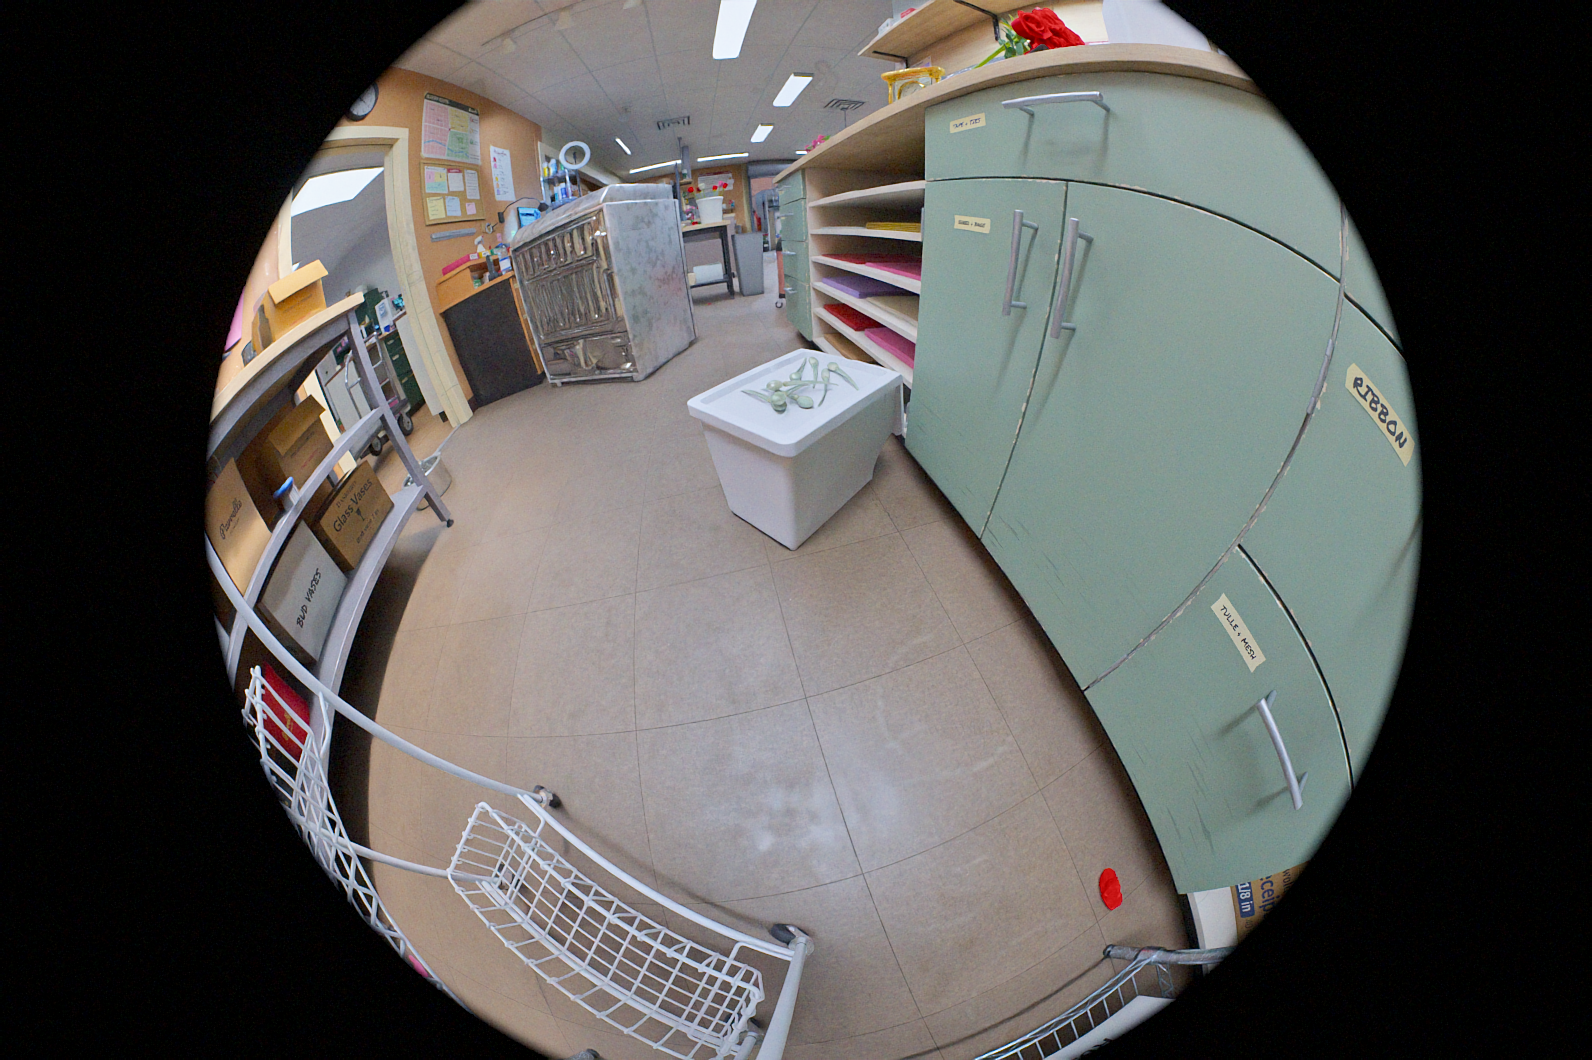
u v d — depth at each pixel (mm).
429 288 1097
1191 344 204
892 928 269
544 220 1076
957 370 625
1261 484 157
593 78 1306
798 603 701
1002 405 531
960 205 450
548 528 879
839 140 685
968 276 507
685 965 208
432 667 520
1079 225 274
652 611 690
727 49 1405
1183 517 258
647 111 2507
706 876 335
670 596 718
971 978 171
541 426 1378
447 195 943
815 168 1074
